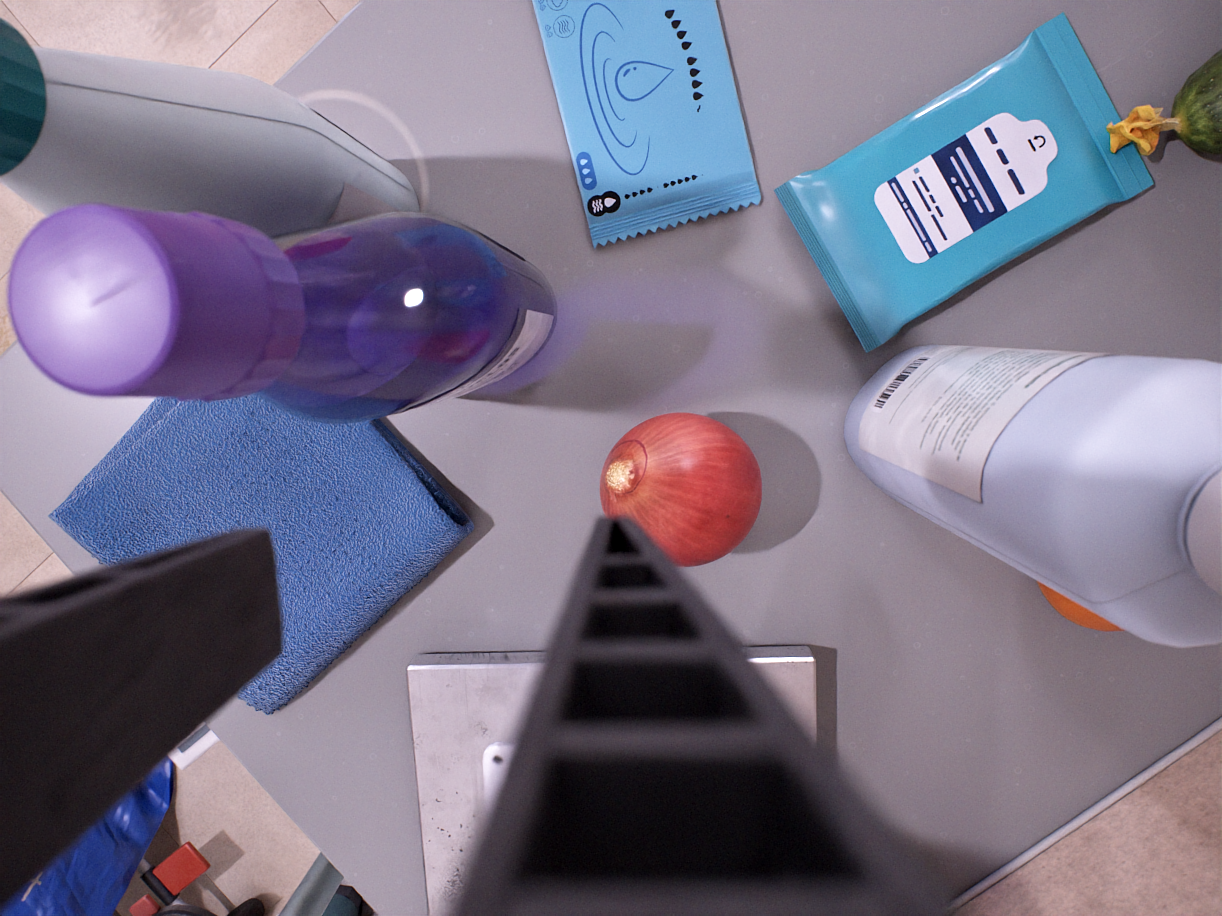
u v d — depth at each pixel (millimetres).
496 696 401
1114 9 358
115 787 71
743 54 372
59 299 131
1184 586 182
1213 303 373
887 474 332
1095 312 377
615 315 392
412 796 435
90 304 131
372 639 424
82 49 1280
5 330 1353
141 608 76
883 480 348
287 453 403
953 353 319
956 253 360
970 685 405
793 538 401
